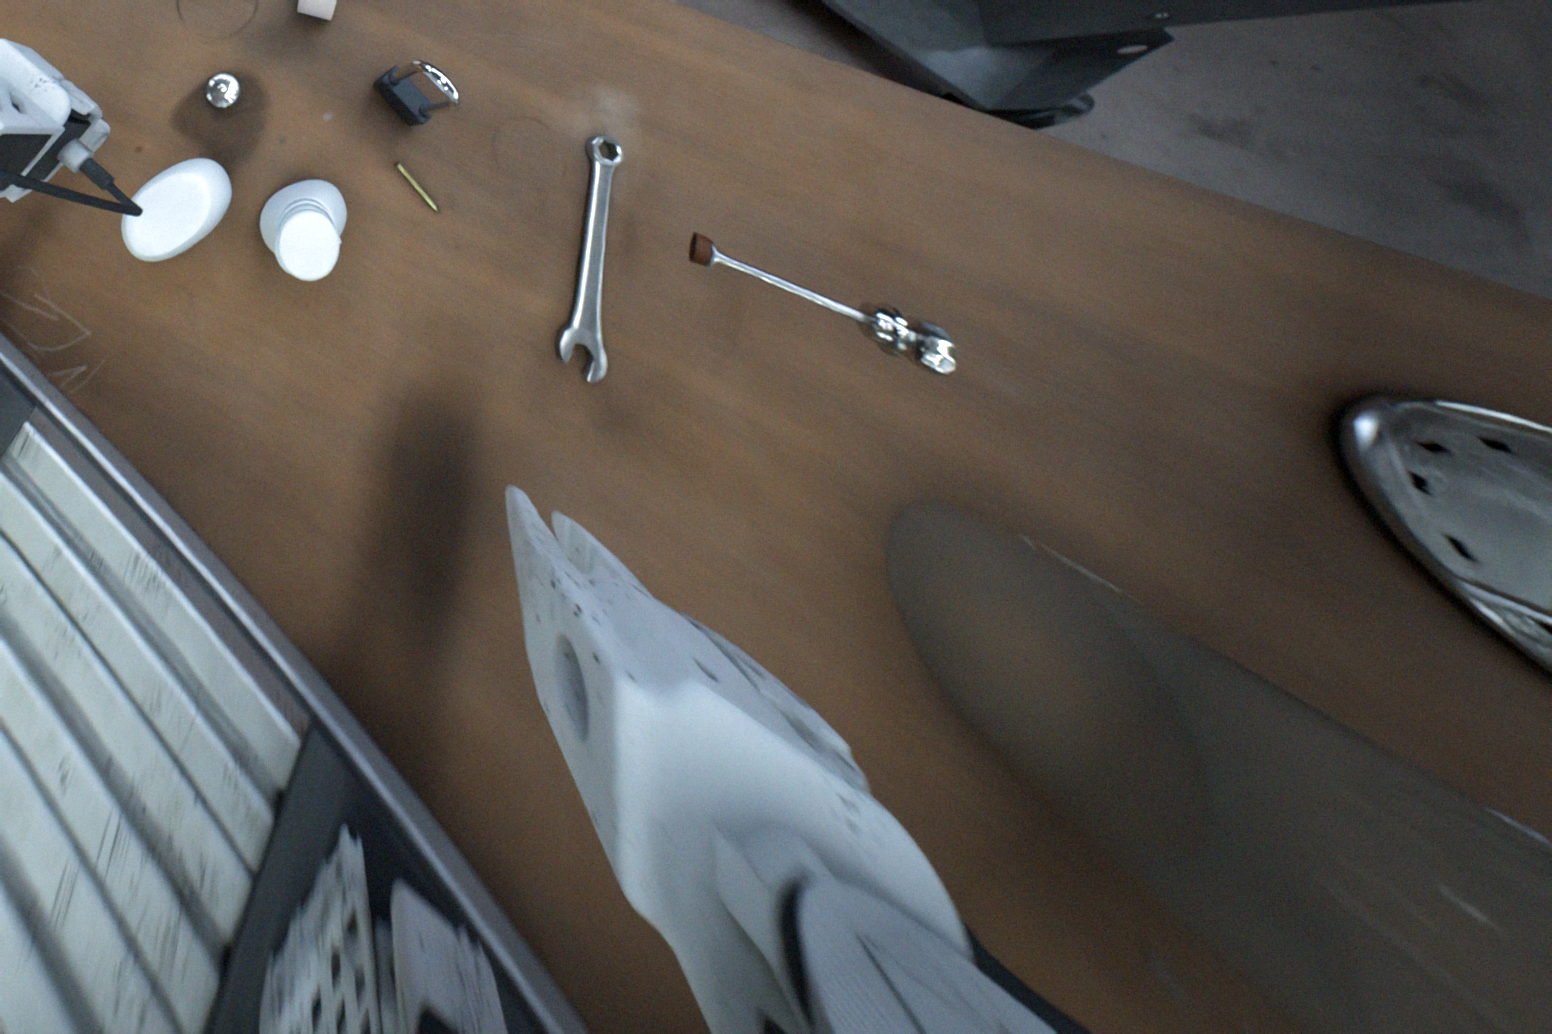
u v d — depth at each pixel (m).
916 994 0.105
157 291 0.344
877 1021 0.101
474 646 0.288
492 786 0.274
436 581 0.295
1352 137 1.208
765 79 0.394
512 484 0.309
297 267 0.240
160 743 0.251
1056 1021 0.134
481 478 0.310
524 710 0.281
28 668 0.260
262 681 0.259
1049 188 0.368
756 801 0.125
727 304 0.341
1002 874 0.274
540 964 0.261
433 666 0.285
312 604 0.293
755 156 0.374
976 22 1.161
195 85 0.394
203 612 0.265
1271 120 1.217
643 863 0.122
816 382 0.328
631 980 0.260
